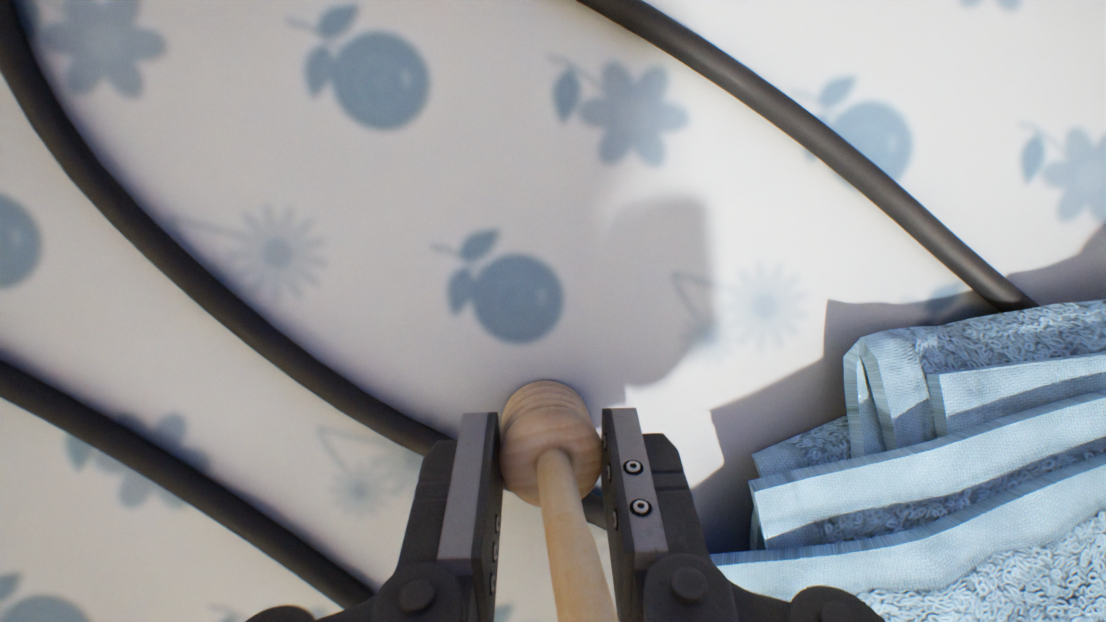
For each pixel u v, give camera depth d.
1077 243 0.147
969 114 0.141
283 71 0.129
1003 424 0.125
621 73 0.135
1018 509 0.120
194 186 0.131
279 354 0.130
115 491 0.137
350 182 0.133
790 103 0.133
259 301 0.134
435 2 0.130
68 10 0.125
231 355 0.135
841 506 0.127
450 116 0.133
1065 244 0.147
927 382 0.132
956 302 0.146
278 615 0.081
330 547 0.142
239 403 0.136
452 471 0.106
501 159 0.135
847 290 0.144
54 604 0.138
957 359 0.134
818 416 0.147
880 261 0.144
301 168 0.132
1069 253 0.147
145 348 0.134
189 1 0.126
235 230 0.132
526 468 0.116
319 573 0.137
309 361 0.132
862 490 0.126
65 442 0.135
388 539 0.142
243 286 0.134
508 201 0.136
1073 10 0.140
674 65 0.135
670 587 0.084
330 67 0.130
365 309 0.136
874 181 0.136
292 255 0.134
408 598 0.082
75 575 0.138
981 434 0.124
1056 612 0.121
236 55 0.128
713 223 0.140
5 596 0.137
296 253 0.134
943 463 0.123
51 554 0.137
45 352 0.132
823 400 0.147
